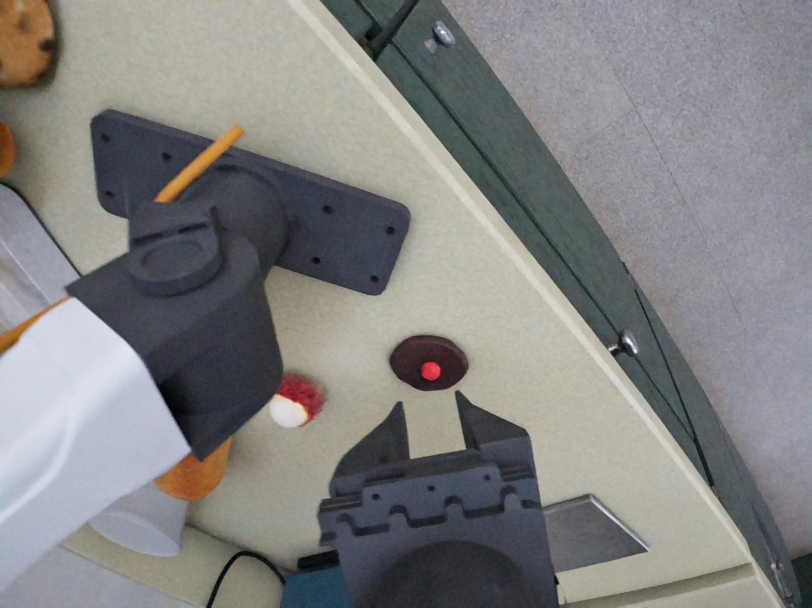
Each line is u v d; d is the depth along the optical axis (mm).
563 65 1005
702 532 526
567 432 411
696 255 1286
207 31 222
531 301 317
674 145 1091
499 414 403
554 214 633
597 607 705
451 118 437
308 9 216
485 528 154
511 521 153
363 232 281
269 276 326
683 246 1272
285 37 222
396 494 160
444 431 428
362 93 237
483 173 431
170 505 620
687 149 1093
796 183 1105
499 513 153
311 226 282
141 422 156
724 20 893
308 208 274
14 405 134
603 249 928
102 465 148
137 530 597
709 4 878
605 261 855
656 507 490
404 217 272
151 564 589
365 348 365
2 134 261
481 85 685
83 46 229
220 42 225
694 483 455
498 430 185
